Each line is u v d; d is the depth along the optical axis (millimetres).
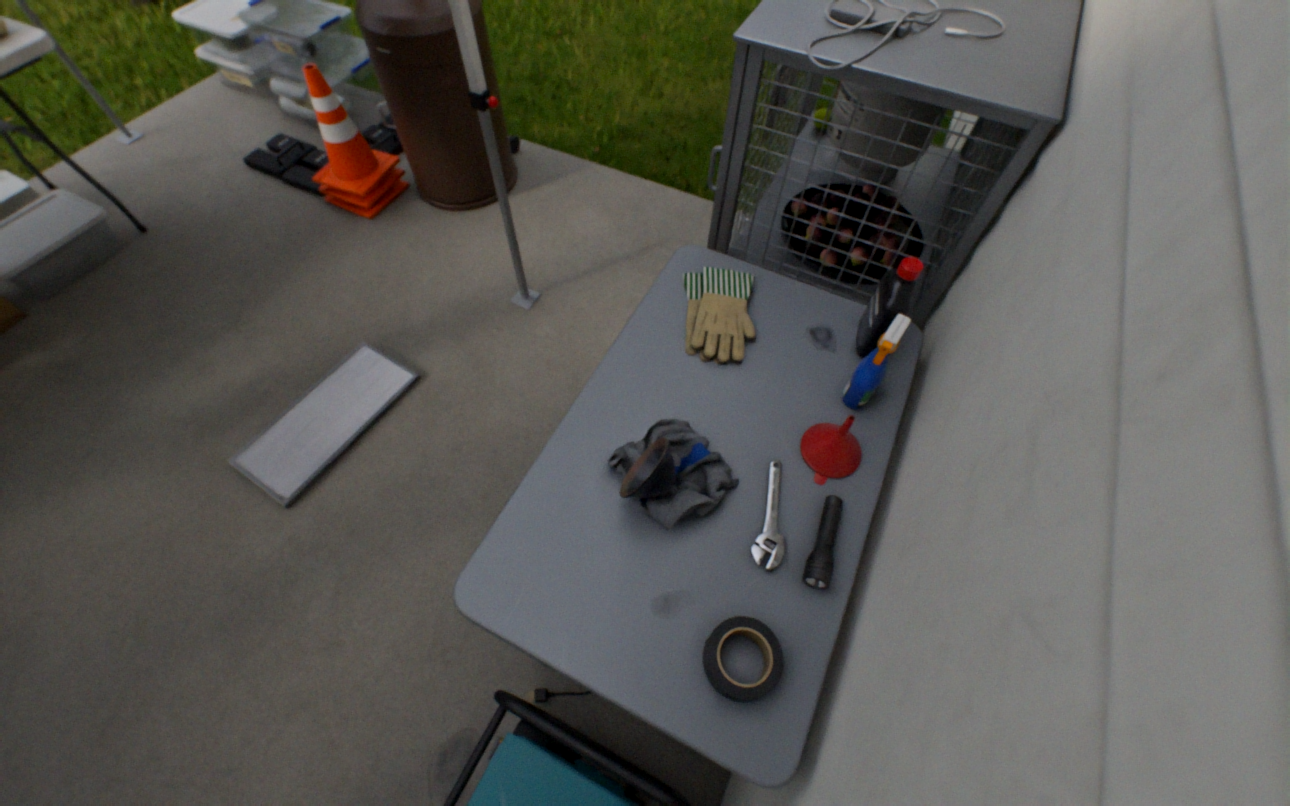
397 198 2563
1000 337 823
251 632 1566
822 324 1239
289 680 1503
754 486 1031
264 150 2676
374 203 2510
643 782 1024
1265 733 251
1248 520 304
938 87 975
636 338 1210
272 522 1737
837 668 914
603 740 1442
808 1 1141
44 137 2107
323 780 1386
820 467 1038
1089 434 486
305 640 1557
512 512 997
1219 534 317
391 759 1412
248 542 1703
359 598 1620
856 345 1197
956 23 1101
